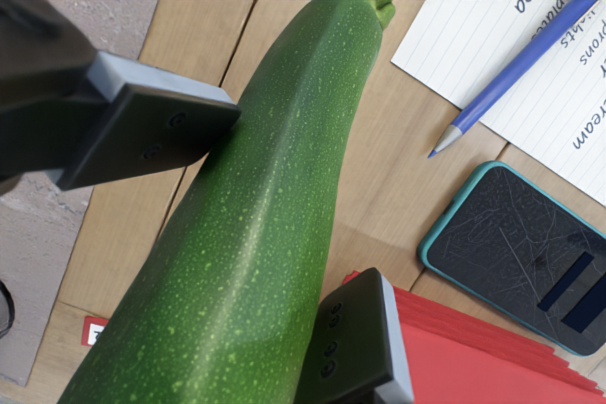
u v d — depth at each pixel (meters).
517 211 0.157
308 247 0.066
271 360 0.054
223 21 0.136
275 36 0.138
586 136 0.156
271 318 0.056
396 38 0.141
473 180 0.153
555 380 0.145
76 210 0.154
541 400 0.148
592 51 0.145
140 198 0.155
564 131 0.155
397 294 0.172
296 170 0.068
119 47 0.135
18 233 0.156
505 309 0.173
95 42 0.134
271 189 0.063
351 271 0.172
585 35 0.143
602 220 0.171
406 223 0.166
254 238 0.059
